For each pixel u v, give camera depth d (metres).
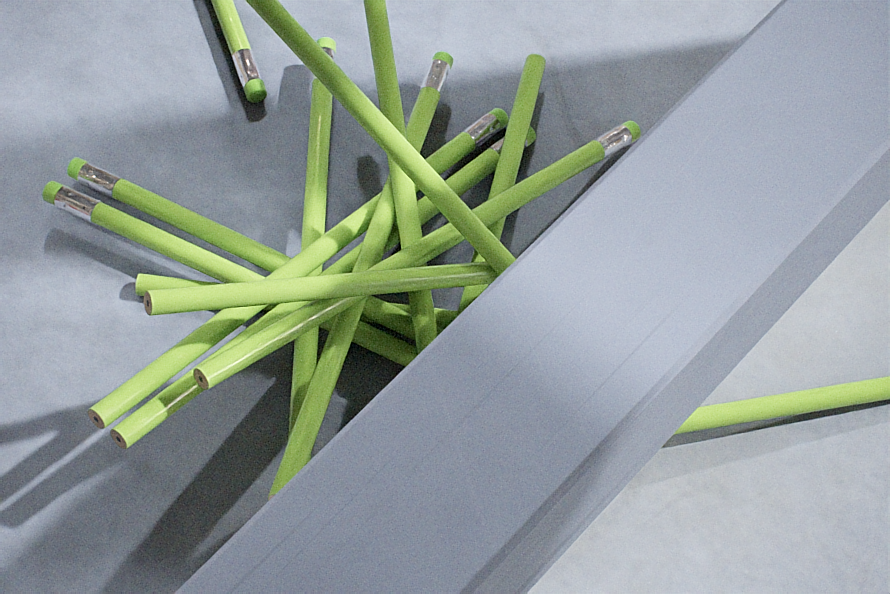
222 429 0.581
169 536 0.563
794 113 0.377
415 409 0.342
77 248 0.613
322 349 0.596
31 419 0.582
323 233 0.597
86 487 0.571
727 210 0.365
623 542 0.565
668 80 0.652
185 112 0.641
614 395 0.345
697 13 0.667
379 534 0.330
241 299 0.534
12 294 0.604
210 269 0.594
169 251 0.597
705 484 0.575
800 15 0.390
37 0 0.664
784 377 0.594
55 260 0.611
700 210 0.365
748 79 0.381
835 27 0.389
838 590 0.559
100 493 0.570
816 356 0.598
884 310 0.607
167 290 0.525
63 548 0.560
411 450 0.338
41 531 0.563
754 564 0.562
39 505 0.567
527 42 0.659
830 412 0.588
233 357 0.533
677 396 0.362
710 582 0.559
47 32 0.657
